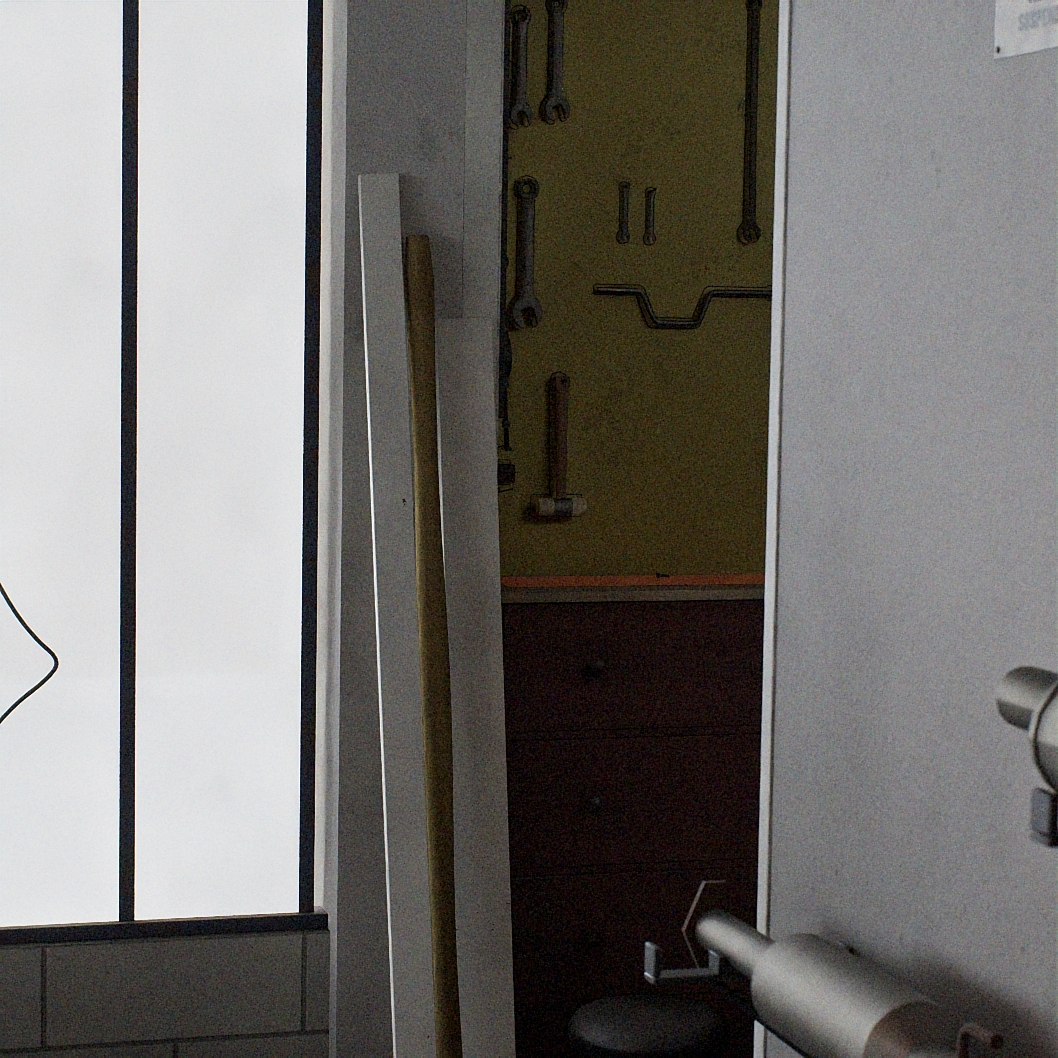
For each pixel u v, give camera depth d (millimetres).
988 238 2381
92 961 4978
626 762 5432
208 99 4947
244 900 5097
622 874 5451
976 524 2409
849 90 2678
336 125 5000
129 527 4965
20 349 4887
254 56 4965
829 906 2743
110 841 5013
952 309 2453
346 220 4937
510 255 5613
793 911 2838
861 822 2663
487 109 4995
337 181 4995
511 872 5385
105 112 4895
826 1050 2331
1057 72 2254
